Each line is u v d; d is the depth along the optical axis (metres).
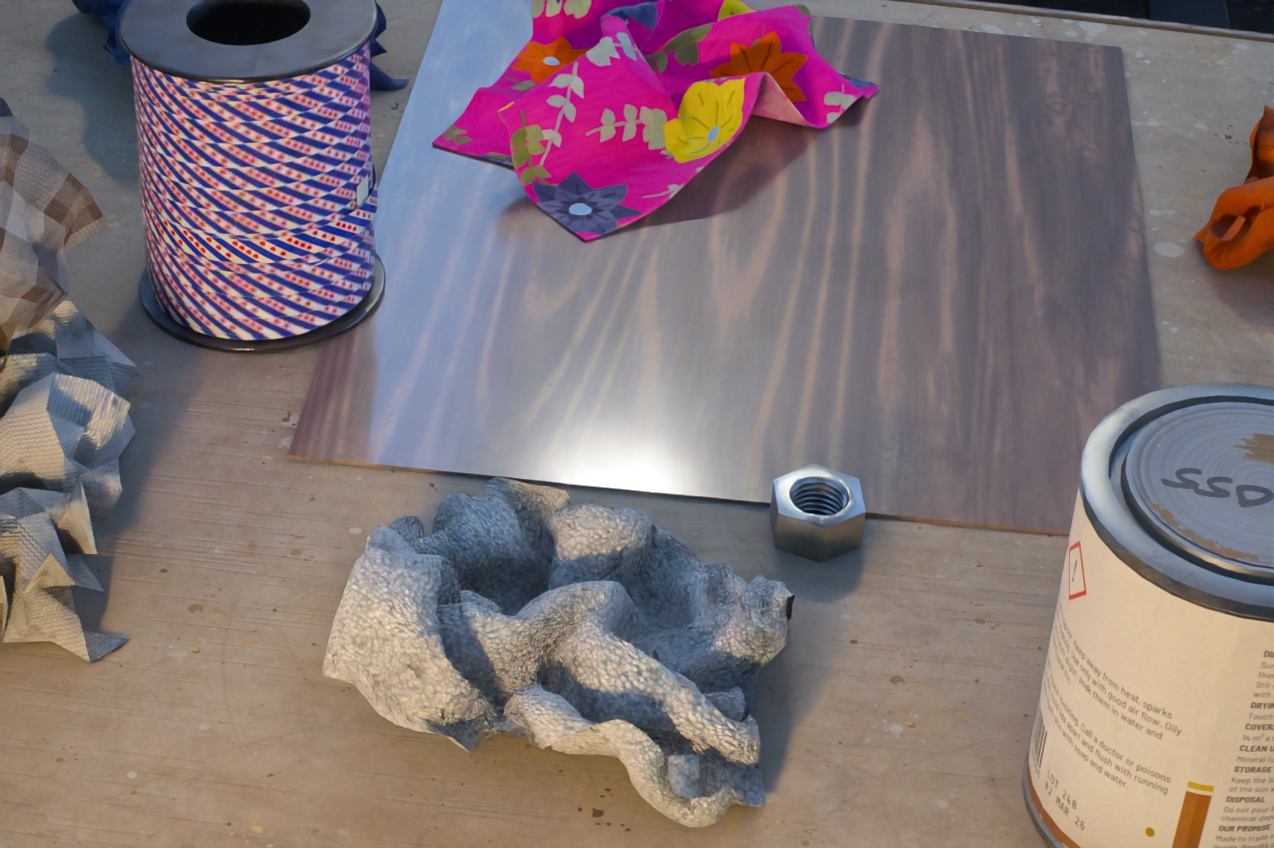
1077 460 0.992
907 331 1.054
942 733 0.870
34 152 0.962
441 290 1.061
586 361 1.026
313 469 0.966
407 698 0.822
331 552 0.929
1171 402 0.809
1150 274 1.101
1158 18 2.563
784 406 1.010
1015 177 1.155
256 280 1.006
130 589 0.907
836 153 1.163
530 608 0.850
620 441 0.987
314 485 0.959
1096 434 0.793
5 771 0.832
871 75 1.222
